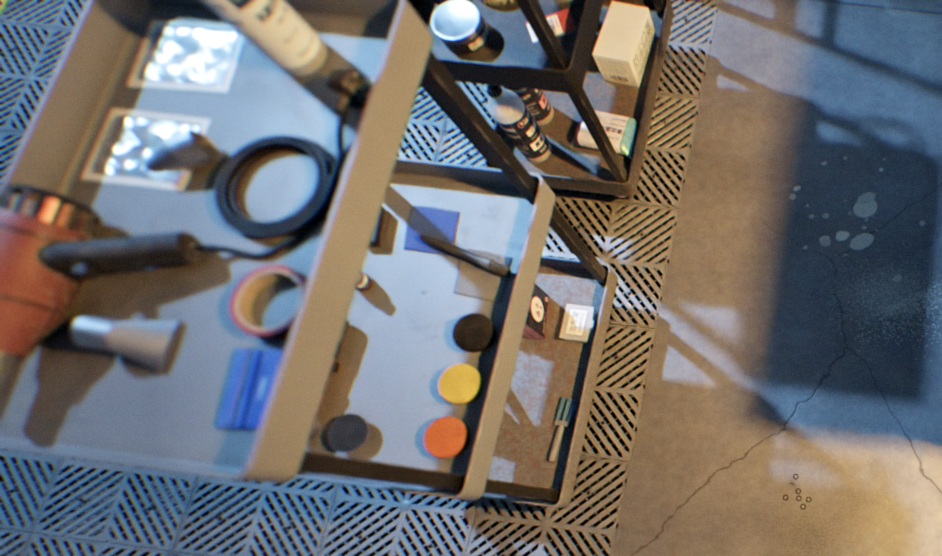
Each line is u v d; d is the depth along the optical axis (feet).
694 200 5.421
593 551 4.847
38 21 5.852
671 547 4.758
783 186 5.453
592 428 5.067
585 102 4.014
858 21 5.843
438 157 5.514
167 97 2.396
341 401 3.373
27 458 4.906
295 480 4.874
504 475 4.498
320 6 2.428
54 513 4.882
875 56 5.756
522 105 4.568
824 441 4.944
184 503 4.838
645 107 5.009
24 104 5.632
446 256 3.566
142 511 4.816
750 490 4.856
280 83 2.410
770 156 5.520
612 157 4.576
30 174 2.198
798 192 5.440
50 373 2.147
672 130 5.691
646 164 5.504
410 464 3.296
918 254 5.308
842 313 5.187
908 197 5.430
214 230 2.269
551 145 5.107
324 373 2.154
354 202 2.192
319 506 4.825
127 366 2.153
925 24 5.836
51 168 2.254
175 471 1.914
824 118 5.607
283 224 2.225
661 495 4.847
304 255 2.248
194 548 4.755
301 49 2.326
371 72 2.422
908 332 5.150
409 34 2.353
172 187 2.305
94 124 2.360
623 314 5.184
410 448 3.315
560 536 4.873
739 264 5.286
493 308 3.494
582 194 5.437
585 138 4.973
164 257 2.133
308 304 2.054
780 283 5.247
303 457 2.116
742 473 4.886
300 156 2.338
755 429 4.965
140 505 4.834
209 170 2.325
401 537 4.773
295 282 2.224
